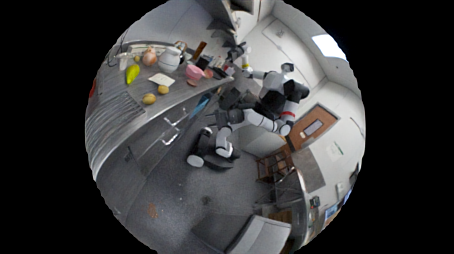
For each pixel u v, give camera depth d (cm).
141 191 53.4
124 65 17.5
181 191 79.7
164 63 32.7
